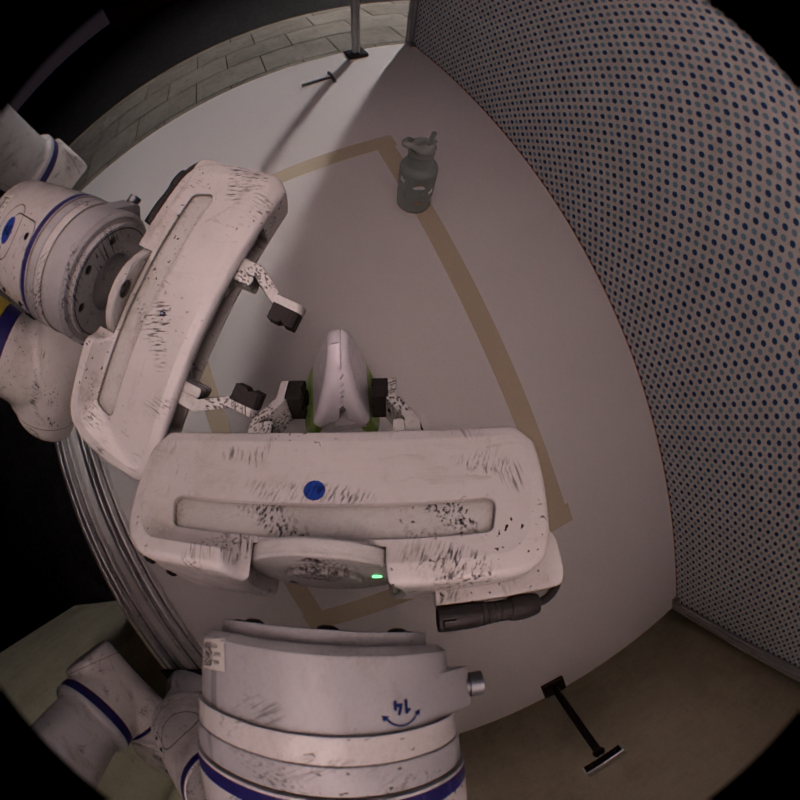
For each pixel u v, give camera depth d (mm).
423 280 550
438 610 110
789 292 179
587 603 555
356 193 547
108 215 111
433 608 530
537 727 532
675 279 390
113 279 147
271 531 119
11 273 76
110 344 132
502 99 502
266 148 537
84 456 443
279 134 540
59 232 88
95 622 844
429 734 59
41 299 96
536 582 117
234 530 117
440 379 546
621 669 588
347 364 137
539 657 542
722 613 383
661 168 295
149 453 145
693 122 185
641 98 233
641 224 402
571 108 370
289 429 524
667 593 575
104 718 127
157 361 143
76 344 200
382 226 549
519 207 573
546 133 471
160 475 127
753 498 320
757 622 255
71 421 231
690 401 453
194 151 522
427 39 517
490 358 554
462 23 379
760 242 197
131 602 455
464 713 524
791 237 139
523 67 378
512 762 433
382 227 548
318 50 1436
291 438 149
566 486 557
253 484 130
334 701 57
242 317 523
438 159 564
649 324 496
